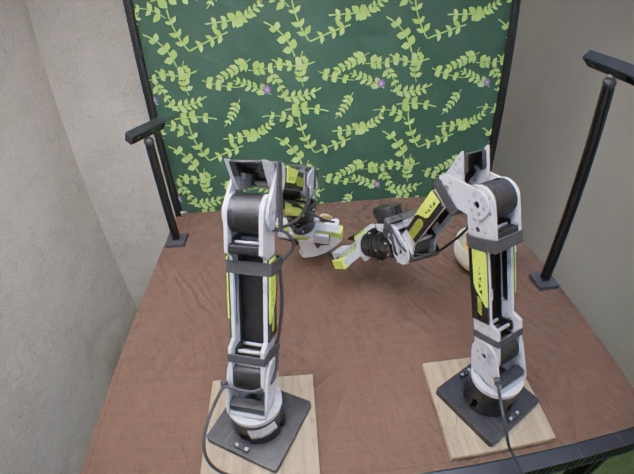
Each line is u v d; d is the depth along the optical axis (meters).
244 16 0.977
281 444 0.627
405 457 0.624
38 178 1.030
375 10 0.989
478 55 1.071
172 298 0.974
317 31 1.013
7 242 0.883
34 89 1.009
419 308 0.912
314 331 0.869
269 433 0.617
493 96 1.147
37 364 0.950
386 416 0.691
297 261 1.079
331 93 1.117
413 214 0.785
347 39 1.030
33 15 0.965
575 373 0.728
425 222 0.662
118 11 0.998
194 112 1.119
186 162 1.210
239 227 0.531
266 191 1.293
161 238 1.463
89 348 1.235
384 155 1.245
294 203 0.788
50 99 1.094
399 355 0.804
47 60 1.047
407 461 0.618
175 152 1.187
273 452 0.615
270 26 0.997
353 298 0.951
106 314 1.383
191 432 0.676
